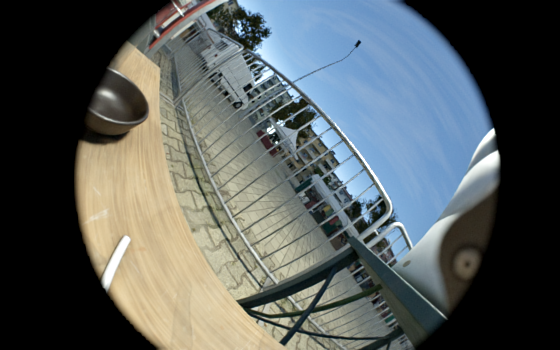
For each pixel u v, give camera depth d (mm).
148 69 132
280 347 76
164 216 89
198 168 1042
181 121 1125
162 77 1015
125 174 64
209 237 716
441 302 59
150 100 126
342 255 369
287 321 668
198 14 307
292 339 535
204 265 96
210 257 615
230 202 1234
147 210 74
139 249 51
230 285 586
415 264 166
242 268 777
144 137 99
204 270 92
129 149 75
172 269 66
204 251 607
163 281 53
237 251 863
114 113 56
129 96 67
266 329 495
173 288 56
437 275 98
